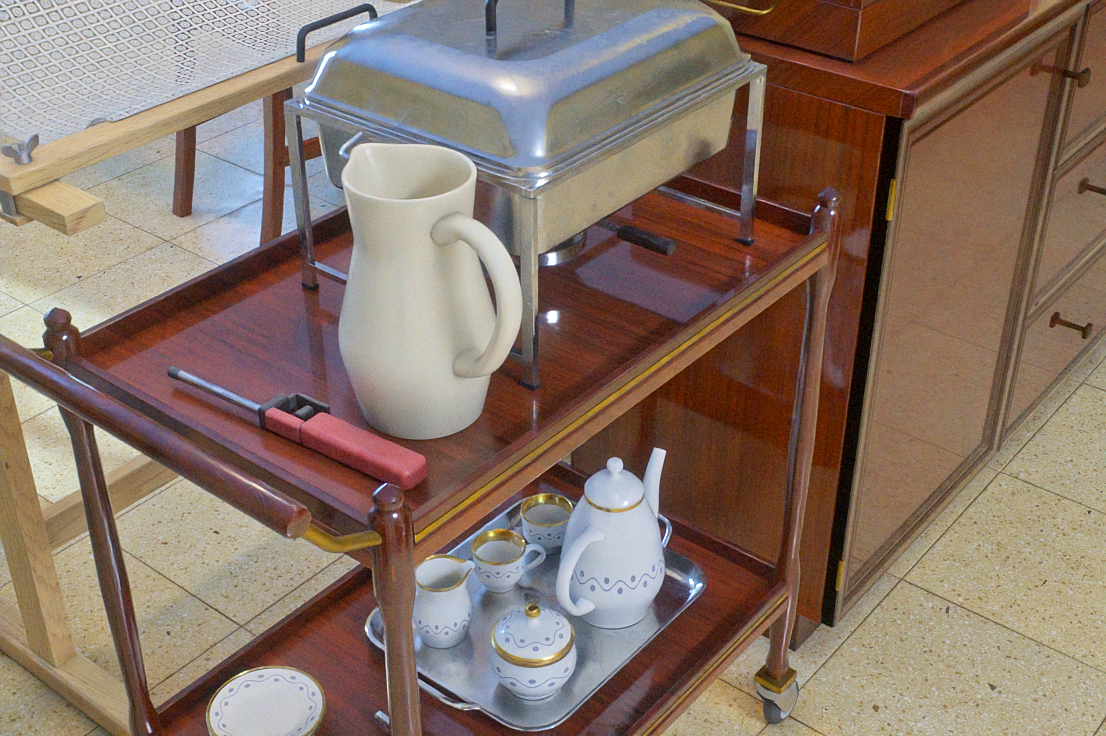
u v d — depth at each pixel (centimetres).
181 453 101.6
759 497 189.7
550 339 132.9
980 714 188.7
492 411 123.1
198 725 155.7
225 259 292.4
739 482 190.9
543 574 175.7
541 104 117.2
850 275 165.5
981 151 176.9
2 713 189.0
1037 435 241.1
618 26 128.1
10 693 192.0
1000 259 196.5
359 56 125.6
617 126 122.9
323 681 161.1
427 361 114.2
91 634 201.4
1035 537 218.9
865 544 193.1
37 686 193.0
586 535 158.8
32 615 187.5
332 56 127.1
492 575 170.0
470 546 178.3
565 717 153.6
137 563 214.0
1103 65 201.1
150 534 219.6
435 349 114.0
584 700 155.7
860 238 162.5
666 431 195.5
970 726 187.0
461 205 110.6
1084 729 186.5
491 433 120.4
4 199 141.4
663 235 150.0
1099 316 246.1
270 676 158.9
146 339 132.9
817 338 153.9
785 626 175.5
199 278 138.0
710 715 188.6
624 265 144.6
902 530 202.4
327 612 170.5
